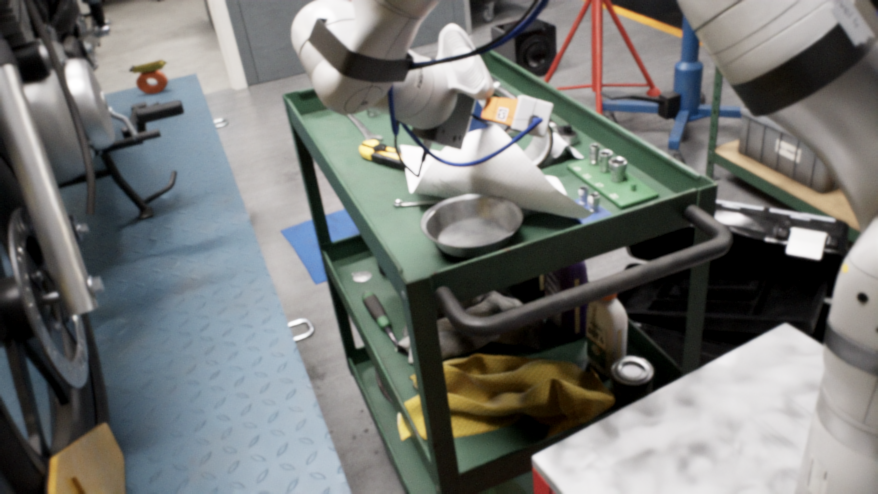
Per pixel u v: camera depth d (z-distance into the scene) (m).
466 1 4.379
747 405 0.788
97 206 1.804
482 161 0.755
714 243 0.843
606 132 1.129
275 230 2.731
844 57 0.454
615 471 0.735
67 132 1.267
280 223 2.772
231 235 1.608
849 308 0.503
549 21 4.541
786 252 1.764
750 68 0.477
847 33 0.453
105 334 1.351
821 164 2.258
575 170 1.076
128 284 1.487
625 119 3.211
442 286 0.834
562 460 0.754
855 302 0.497
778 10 0.453
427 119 0.788
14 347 0.894
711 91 3.364
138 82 2.458
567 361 1.179
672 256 0.831
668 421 0.781
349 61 0.617
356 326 1.362
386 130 1.297
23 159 0.895
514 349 1.282
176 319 1.366
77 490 0.808
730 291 1.711
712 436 0.758
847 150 0.507
